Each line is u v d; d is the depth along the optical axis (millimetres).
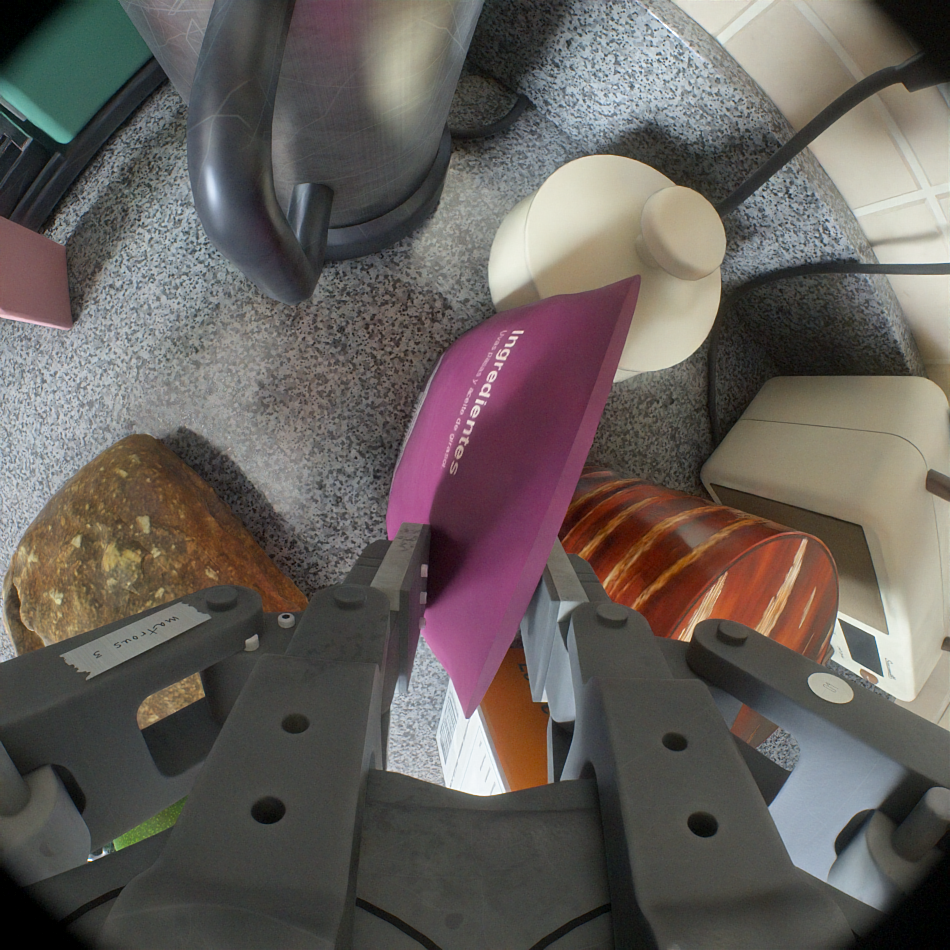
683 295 139
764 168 120
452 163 191
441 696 232
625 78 140
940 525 131
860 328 162
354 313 194
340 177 118
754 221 165
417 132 112
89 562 119
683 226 107
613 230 129
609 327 74
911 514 121
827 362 202
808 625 97
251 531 199
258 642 54
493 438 95
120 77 116
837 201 127
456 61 88
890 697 202
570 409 79
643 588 100
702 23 104
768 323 219
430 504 110
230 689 51
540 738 156
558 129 197
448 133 163
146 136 154
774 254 173
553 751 56
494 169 195
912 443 122
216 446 190
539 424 87
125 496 135
